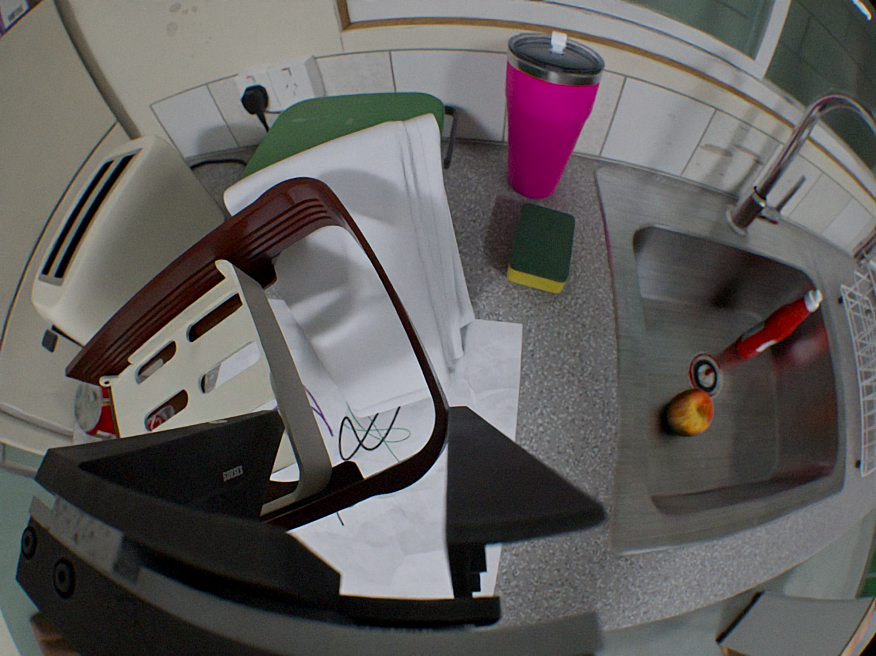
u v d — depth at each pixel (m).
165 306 0.166
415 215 0.224
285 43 0.349
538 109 0.301
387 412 0.346
